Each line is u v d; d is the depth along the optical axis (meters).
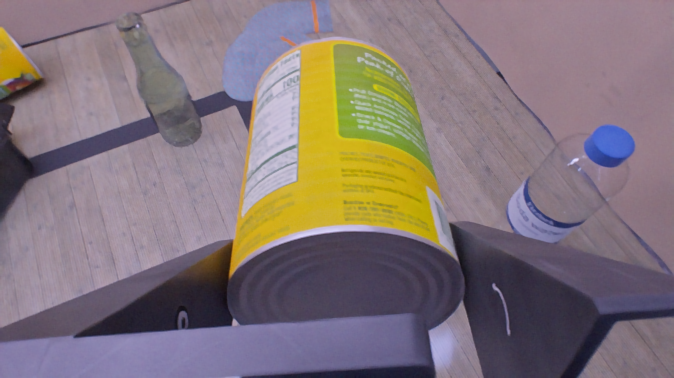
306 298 0.143
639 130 0.498
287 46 0.686
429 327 0.162
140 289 0.095
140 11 0.717
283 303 0.145
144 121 0.621
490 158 0.601
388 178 0.135
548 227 0.443
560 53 0.553
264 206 0.135
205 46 0.688
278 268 0.131
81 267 0.523
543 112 0.621
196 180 0.579
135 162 0.590
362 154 0.139
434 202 0.143
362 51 0.183
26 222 0.549
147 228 0.547
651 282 0.071
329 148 0.140
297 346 0.059
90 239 0.539
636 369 0.480
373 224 0.120
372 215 0.122
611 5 0.470
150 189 0.572
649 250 1.465
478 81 0.664
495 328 0.114
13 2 0.627
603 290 0.068
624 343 0.493
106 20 0.704
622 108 0.501
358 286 0.139
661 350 0.490
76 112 0.626
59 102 0.634
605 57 0.500
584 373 0.478
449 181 0.584
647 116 0.482
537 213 0.438
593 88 0.527
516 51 0.624
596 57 0.511
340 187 0.129
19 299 0.505
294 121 0.155
